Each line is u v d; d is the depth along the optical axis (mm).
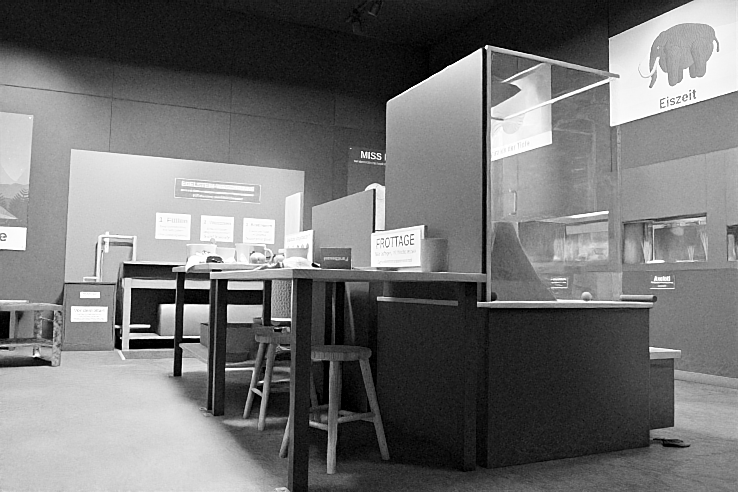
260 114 6898
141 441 2455
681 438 2645
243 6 6719
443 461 2268
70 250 6006
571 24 5544
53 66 6038
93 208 6114
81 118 6123
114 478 1979
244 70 6848
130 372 4323
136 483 1937
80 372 4254
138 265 5804
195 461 2200
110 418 2852
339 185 7248
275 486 1948
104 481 1945
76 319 5536
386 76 7587
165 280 5913
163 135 6448
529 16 6086
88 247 6076
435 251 2209
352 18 6413
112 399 3314
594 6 5294
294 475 1888
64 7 6106
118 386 3732
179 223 6451
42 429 2596
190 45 6614
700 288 4267
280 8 6759
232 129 6757
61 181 6017
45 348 5673
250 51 6888
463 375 2168
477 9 6693
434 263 2208
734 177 4072
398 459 2286
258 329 3859
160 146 6430
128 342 5729
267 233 6839
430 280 2096
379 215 7098
